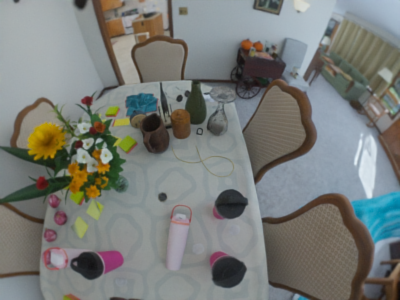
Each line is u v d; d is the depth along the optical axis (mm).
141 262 432
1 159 480
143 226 514
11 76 487
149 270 417
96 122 346
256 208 568
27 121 503
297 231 479
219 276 287
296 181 1452
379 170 1532
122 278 381
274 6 1241
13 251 231
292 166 1559
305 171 1524
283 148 630
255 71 1759
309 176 1487
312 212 437
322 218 385
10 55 398
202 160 691
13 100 573
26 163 773
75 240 428
